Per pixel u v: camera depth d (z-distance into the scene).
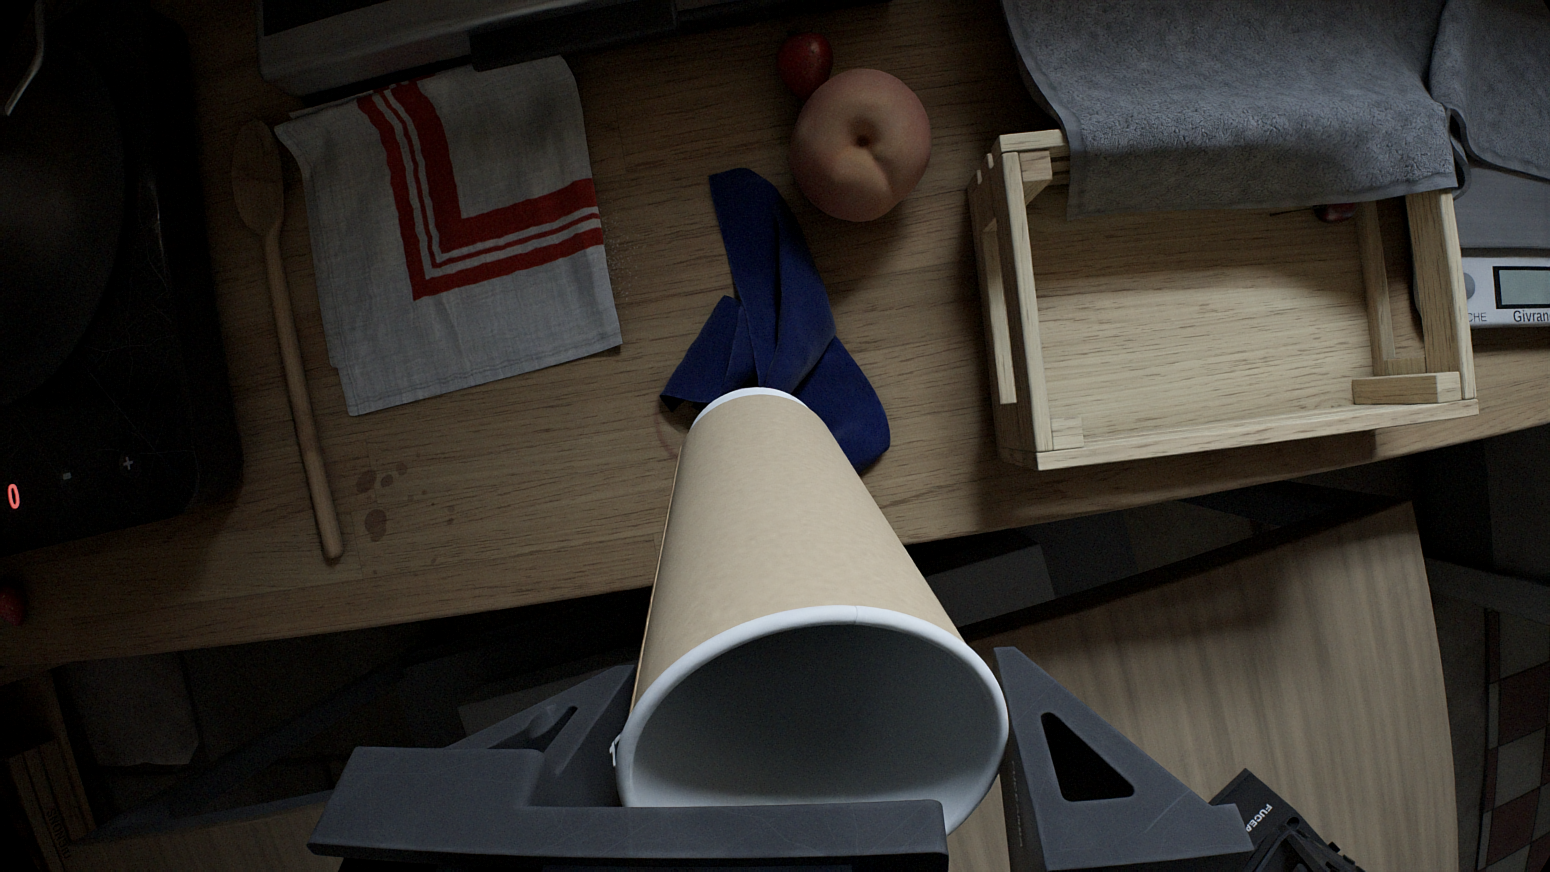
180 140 0.437
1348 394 0.430
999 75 0.445
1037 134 0.362
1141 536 1.320
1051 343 0.437
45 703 1.292
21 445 0.414
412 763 0.104
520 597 0.466
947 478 0.453
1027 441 0.381
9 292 0.338
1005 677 0.137
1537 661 1.291
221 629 0.475
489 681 1.219
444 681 1.222
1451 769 0.537
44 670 1.294
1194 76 0.379
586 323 0.454
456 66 0.431
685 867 0.091
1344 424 0.360
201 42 0.465
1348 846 0.542
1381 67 0.374
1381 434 0.442
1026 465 0.394
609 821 0.094
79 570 0.479
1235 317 0.432
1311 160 0.366
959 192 0.448
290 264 0.466
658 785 0.138
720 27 0.439
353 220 0.458
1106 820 0.110
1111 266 0.434
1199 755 0.545
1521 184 0.404
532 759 0.103
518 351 0.459
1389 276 0.439
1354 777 0.540
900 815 0.091
